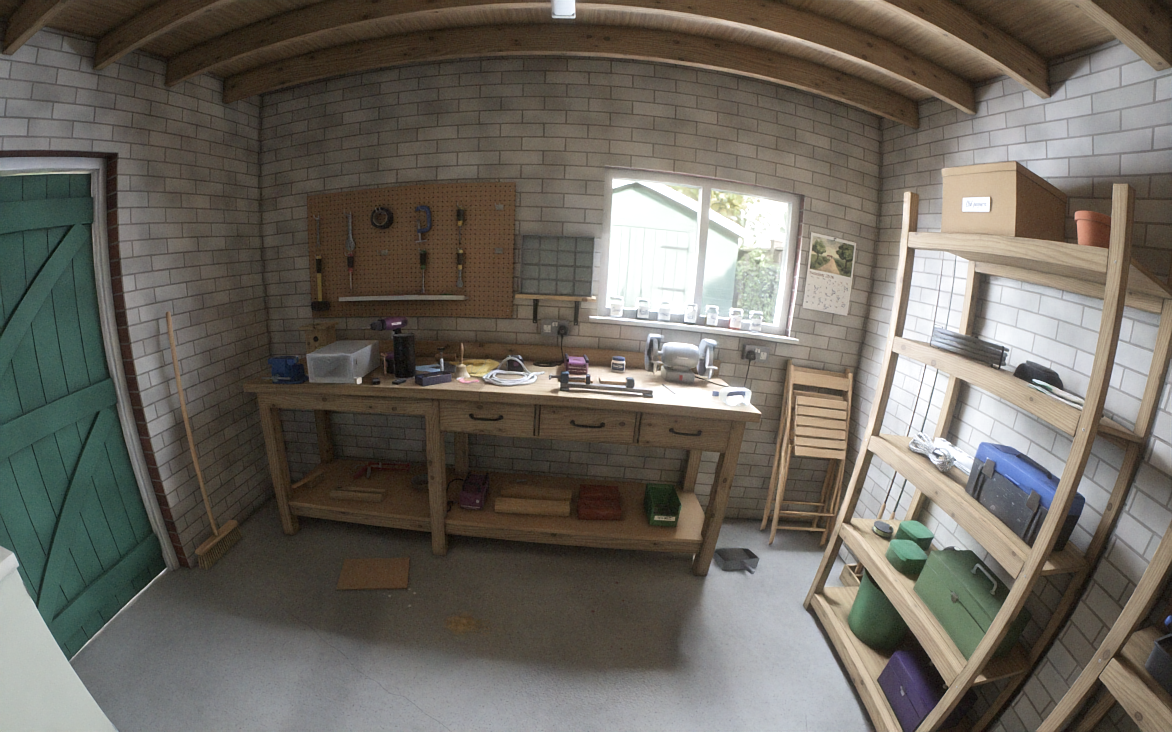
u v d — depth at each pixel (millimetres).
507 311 2387
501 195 2142
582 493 2416
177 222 1705
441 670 1647
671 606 1991
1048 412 649
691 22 1301
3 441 1063
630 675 1630
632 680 1607
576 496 2504
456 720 1440
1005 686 878
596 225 2164
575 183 2089
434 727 1408
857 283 2038
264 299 2526
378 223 2258
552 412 1934
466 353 2499
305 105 2031
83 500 1503
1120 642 336
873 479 2041
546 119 1968
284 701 1438
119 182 1299
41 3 448
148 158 1409
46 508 1300
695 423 1865
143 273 1576
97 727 900
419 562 2276
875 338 2031
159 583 1932
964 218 928
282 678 1534
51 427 1296
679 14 1092
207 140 1730
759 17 1021
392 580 2116
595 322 2370
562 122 1964
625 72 1805
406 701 1502
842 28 952
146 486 1840
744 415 1784
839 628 1619
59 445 1362
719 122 1840
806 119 1732
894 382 1875
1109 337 419
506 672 1650
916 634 1112
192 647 1599
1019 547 760
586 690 1570
